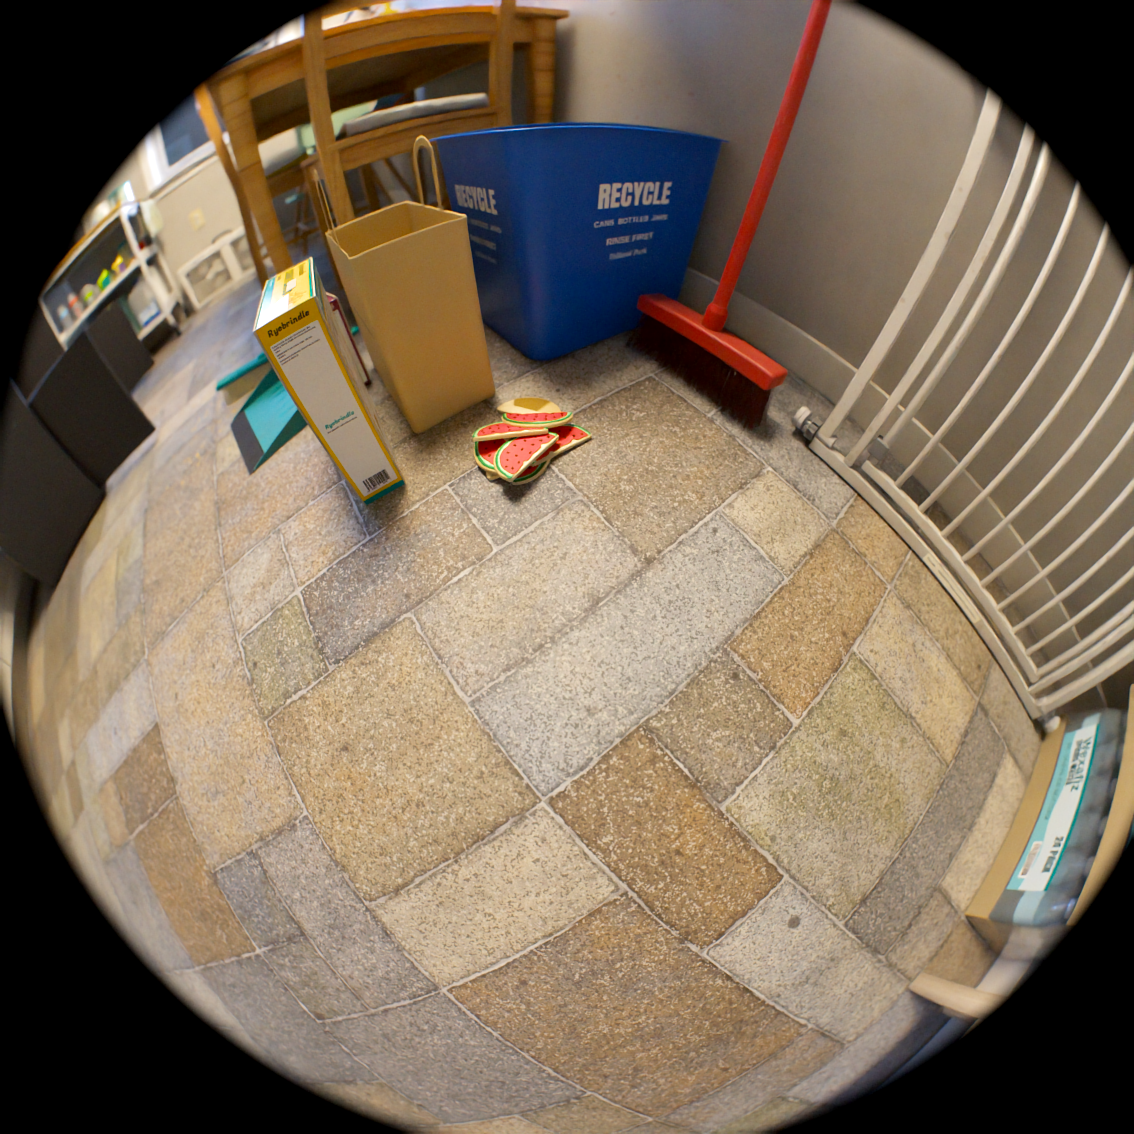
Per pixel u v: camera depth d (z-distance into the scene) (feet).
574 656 1.336
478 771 1.137
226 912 0.634
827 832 1.021
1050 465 0.991
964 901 0.709
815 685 1.291
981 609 1.356
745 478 1.724
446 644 1.335
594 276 1.721
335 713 1.180
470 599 1.418
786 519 1.629
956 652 1.330
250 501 1.602
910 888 0.834
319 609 1.363
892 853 0.937
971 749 1.099
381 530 1.541
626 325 2.189
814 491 1.713
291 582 1.408
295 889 0.811
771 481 1.725
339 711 1.186
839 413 1.602
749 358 1.591
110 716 0.902
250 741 1.072
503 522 1.573
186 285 2.874
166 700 1.059
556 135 0.930
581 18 0.854
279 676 1.217
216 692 1.137
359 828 0.992
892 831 0.985
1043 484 0.879
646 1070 0.507
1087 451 0.741
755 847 1.019
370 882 0.895
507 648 1.340
